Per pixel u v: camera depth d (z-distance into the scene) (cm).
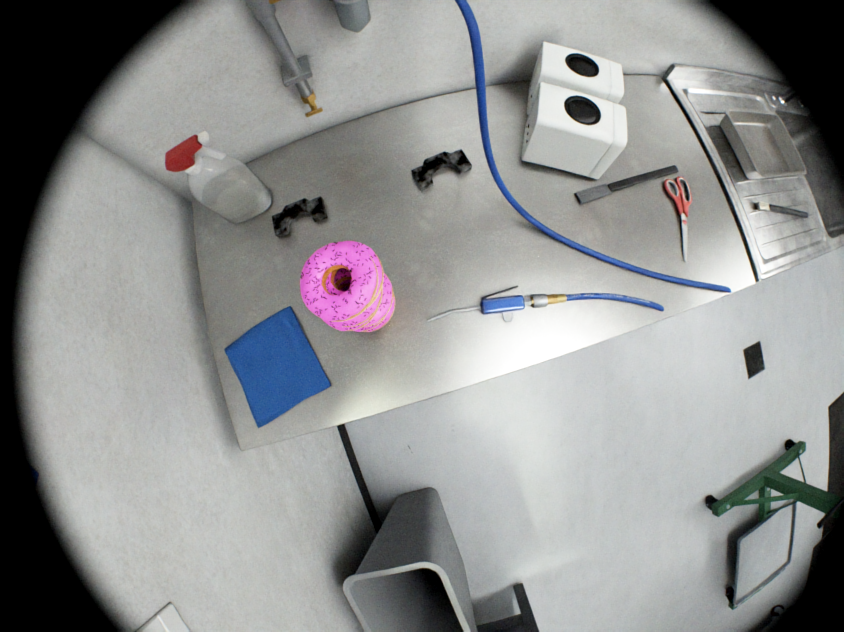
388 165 73.4
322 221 73.0
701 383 161.8
